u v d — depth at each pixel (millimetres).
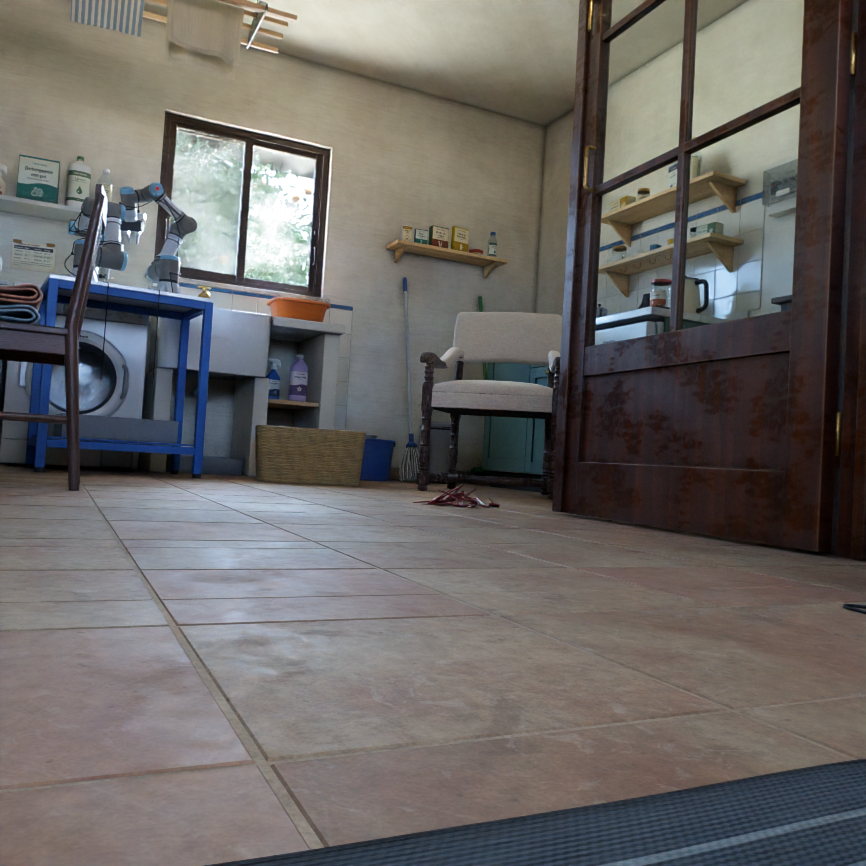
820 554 1655
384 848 284
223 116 4705
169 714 441
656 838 303
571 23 4332
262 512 1888
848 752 444
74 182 4185
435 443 5012
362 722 447
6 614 660
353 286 5052
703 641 720
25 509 1599
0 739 389
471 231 5419
